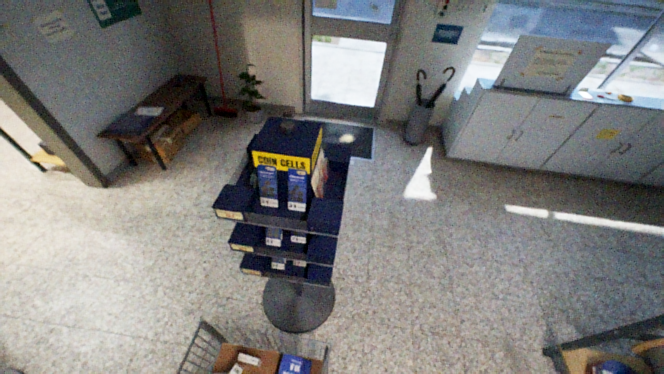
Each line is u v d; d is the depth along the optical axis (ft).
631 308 6.127
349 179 8.430
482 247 6.993
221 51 9.404
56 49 5.906
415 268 6.468
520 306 5.985
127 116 7.382
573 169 8.772
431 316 5.718
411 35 8.165
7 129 9.099
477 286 6.245
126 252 6.308
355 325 5.507
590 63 6.684
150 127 7.341
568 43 6.434
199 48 9.437
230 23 8.664
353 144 9.653
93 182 7.393
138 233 6.671
